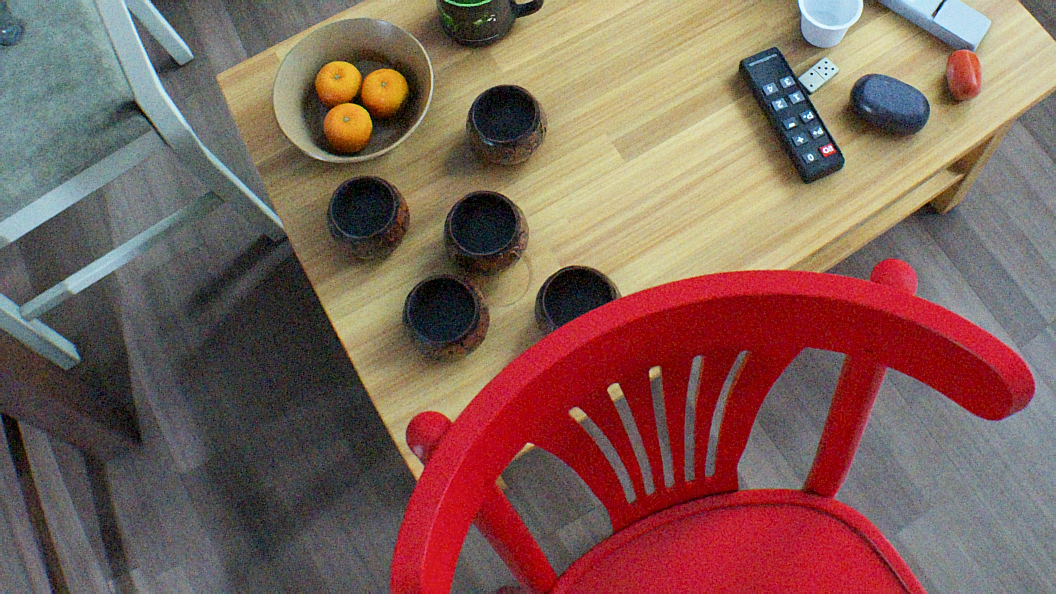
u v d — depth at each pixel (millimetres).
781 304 682
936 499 1315
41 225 1535
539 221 1114
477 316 995
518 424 658
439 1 1175
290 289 1493
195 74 1699
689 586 869
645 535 897
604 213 1119
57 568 1066
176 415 1375
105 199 1566
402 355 1029
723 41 1239
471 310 1045
